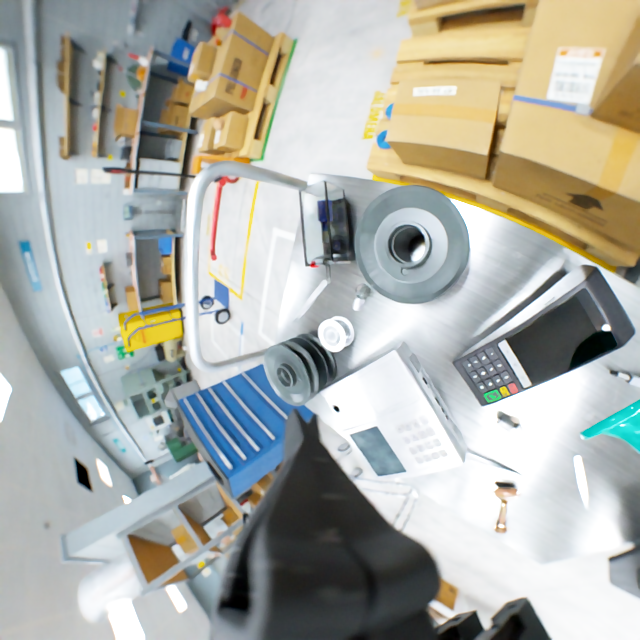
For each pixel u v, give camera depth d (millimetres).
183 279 3264
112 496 2506
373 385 301
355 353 371
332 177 313
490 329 224
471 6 288
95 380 2831
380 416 301
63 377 2358
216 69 875
